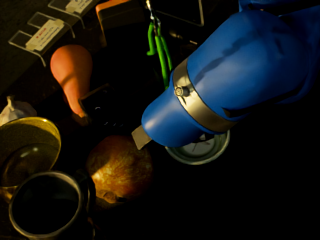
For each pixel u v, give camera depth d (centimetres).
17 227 70.4
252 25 51.5
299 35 56.4
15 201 73.2
